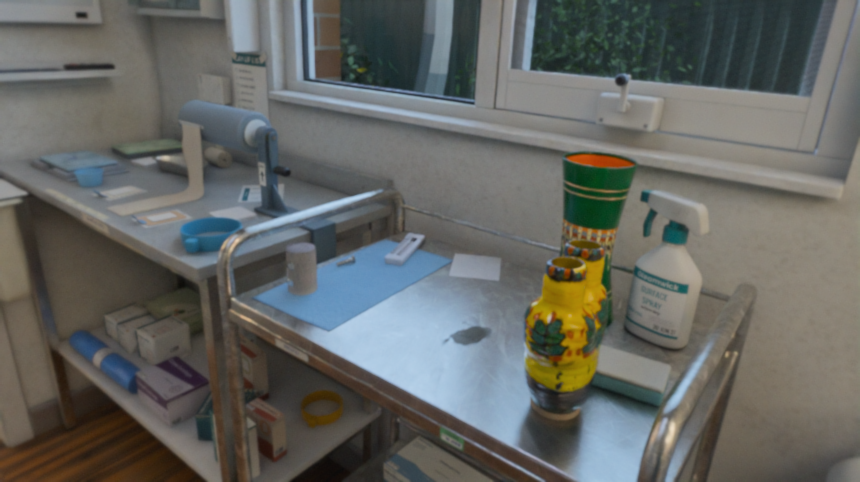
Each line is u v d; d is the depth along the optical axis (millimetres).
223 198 1318
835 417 866
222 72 1605
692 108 918
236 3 1390
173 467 1699
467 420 647
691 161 882
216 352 1048
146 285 1977
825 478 897
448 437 667
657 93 945
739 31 855
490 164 1132
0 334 1644
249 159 1603
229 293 905
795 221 831
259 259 1055
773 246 858
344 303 898
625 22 952
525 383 654
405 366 743
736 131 887
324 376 1649
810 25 800
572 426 645
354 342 793
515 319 874
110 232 1136
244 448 1015
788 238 843
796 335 870
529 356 624
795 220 831
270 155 1188
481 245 1198
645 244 979
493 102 1138
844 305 821
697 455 935
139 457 1732
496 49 1102
